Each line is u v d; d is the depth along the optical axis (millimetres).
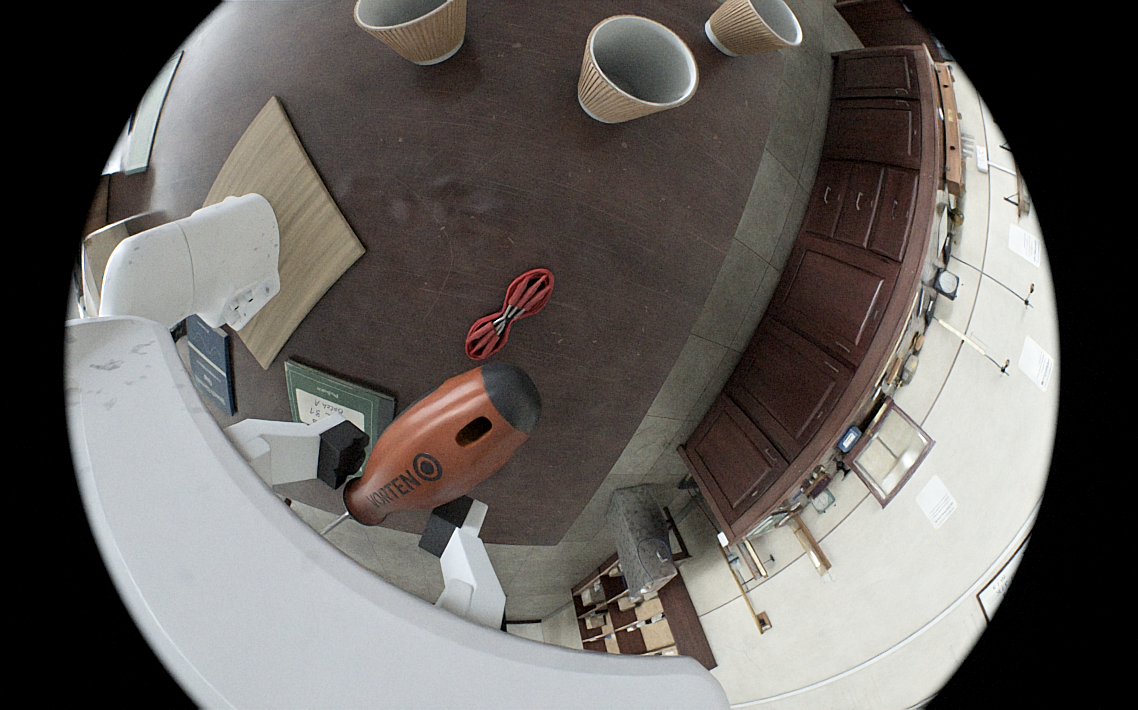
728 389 1641
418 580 2924
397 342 338
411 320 327
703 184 290
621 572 2815
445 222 275
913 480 657
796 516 1323
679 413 1802
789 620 1055
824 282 1025
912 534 522
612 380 428
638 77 192
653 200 297
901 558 521
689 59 129
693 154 267
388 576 2830
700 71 199
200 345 225
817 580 1040
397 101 184
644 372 430
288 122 140
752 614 1327
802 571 1191
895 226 559
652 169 276
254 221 167
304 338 301
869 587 635
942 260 463
